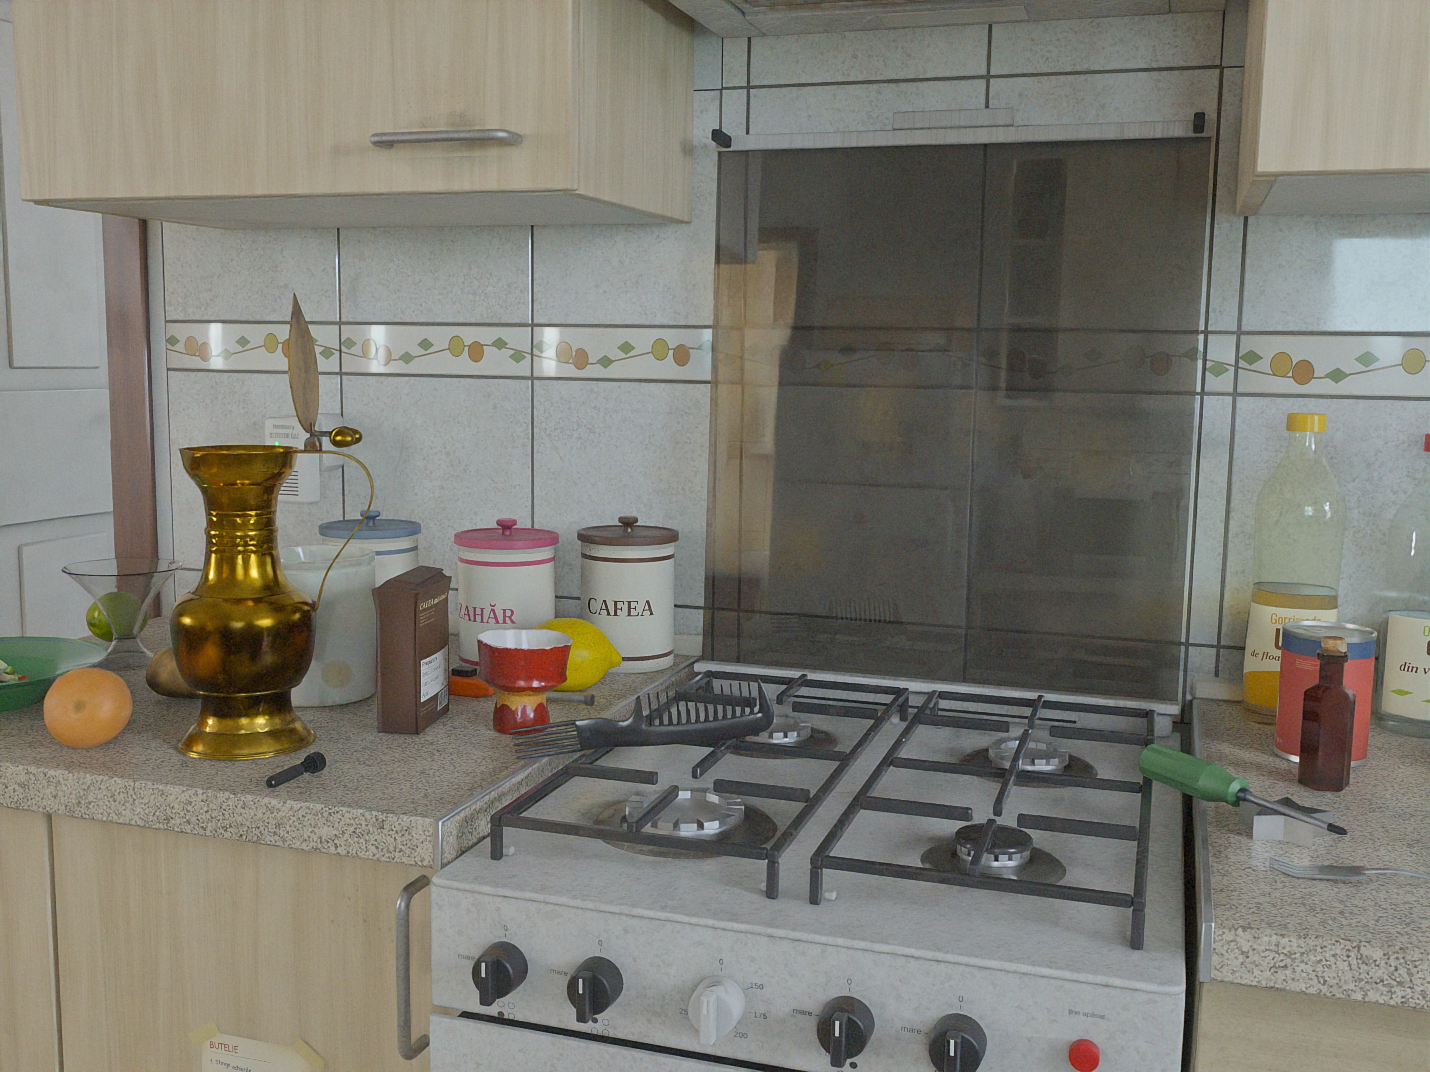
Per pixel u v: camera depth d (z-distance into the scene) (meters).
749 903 0.943
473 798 1.062
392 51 1.257
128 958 1.168
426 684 1.238
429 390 1.644
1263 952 0.844
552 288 1.581
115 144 1.360
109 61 1.351
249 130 1.312
